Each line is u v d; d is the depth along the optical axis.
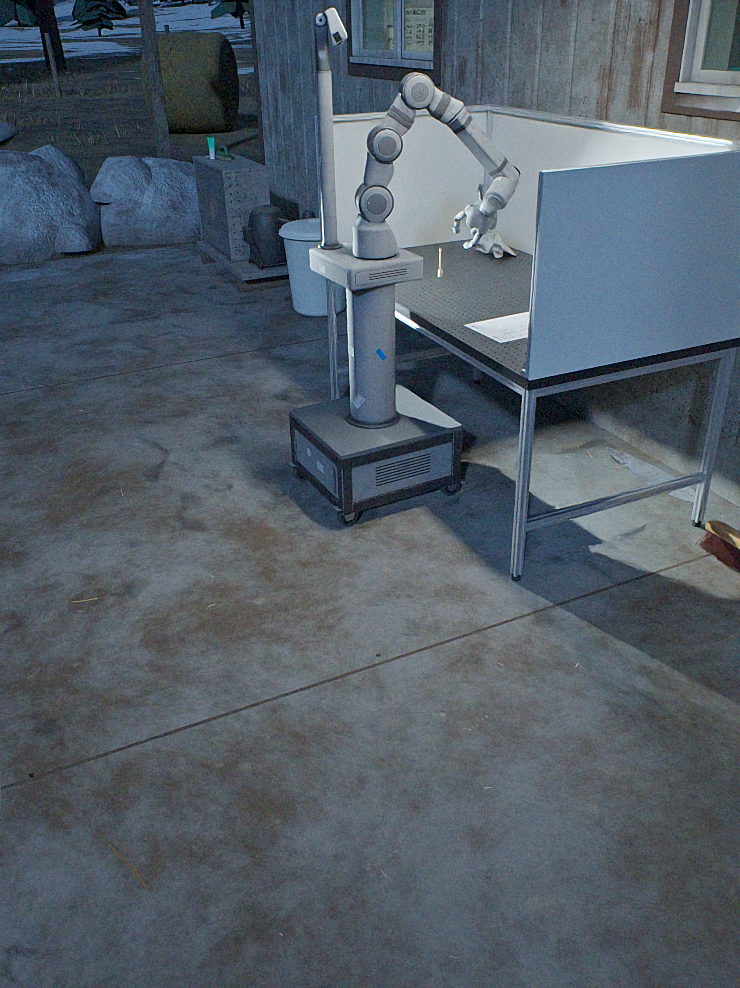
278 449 3.741
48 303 5.721
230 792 2.100
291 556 3.004
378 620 2.679
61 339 5.076
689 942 1.741
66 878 1.900
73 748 2.237
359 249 2.929
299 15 5.770
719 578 2.837
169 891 1.867
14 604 2.792
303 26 5.753
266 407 4.141
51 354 4.854
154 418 4.055
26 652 2.579
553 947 1.737
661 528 3.114
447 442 3.202
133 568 2.959
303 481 3.481
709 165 2.412
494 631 2.620
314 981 1.687
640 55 3.165
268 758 2.193
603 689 2.389
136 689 2.428
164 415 4.083
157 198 7.144
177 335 5.096
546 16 3.576
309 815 2.035
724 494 3.286
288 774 2.146
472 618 2.678
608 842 1.952
